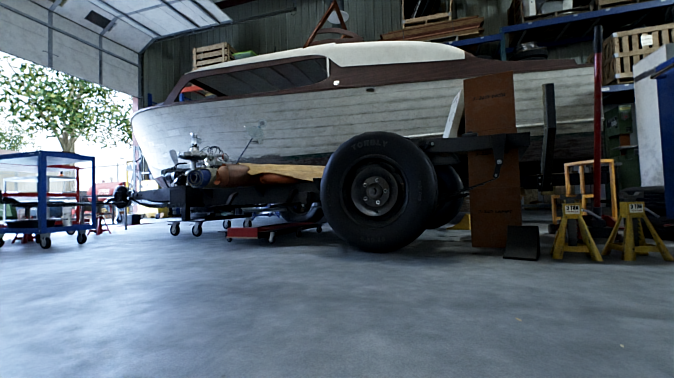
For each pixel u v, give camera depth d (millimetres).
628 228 1466
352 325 793
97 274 1513
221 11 7488
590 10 5867
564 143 3355
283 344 700
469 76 3596
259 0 9445
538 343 664
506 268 1355
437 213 3110
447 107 3645
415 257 1676
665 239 1965
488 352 633
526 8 6275
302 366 603
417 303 942
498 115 1904
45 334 801
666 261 1386
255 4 9477
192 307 975
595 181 1885
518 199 1848
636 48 5596
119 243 2812
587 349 632
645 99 2964
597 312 825
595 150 1864
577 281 1120
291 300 1012
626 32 5634
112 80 7963
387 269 1412
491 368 574
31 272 1616
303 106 4165
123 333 791
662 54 2725
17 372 616
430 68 3833
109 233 3896
